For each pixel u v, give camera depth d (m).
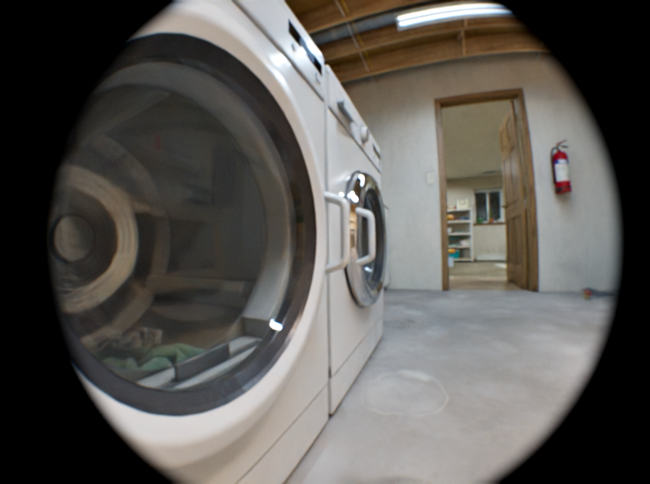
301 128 0.428
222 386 0.277
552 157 2.136
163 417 0.193
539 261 2.264
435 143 2.649
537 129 2.262
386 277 2.653
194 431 0.215
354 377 0.825
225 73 0.292
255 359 0.339
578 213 2.124
